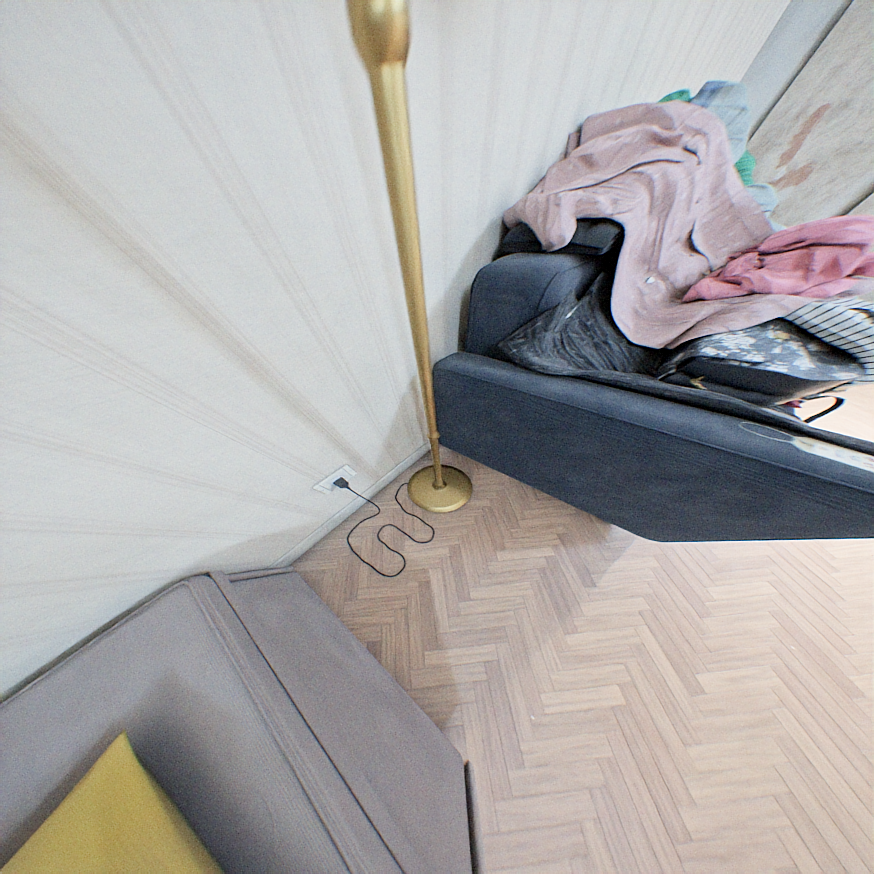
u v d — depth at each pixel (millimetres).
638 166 383
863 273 390
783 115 1255
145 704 278
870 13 1008
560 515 799
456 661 557
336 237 285
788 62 1165
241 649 326
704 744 457
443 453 1025
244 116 188
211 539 440
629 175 386
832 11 1047
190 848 198
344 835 222
